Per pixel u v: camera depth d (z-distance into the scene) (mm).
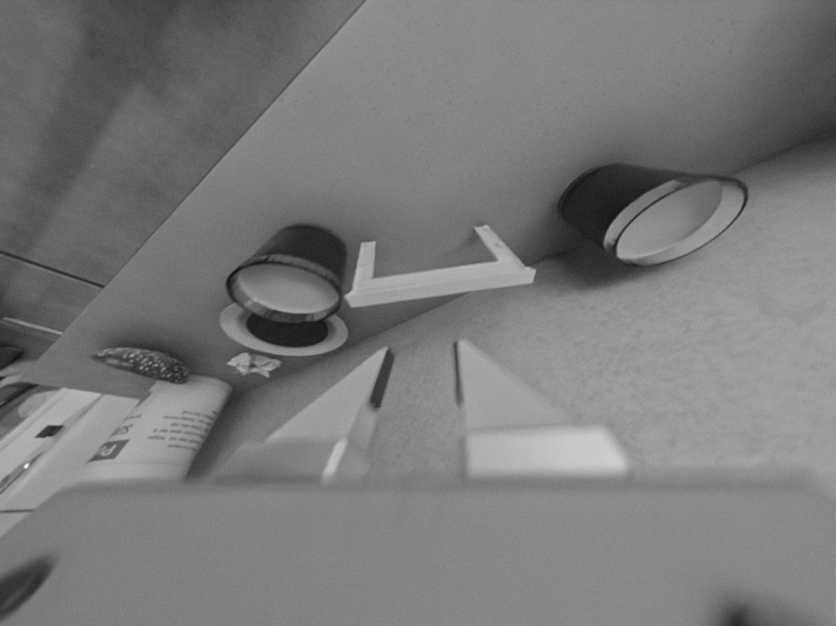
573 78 177
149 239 244
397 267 299
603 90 184
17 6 617
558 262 296
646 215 186
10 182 907
